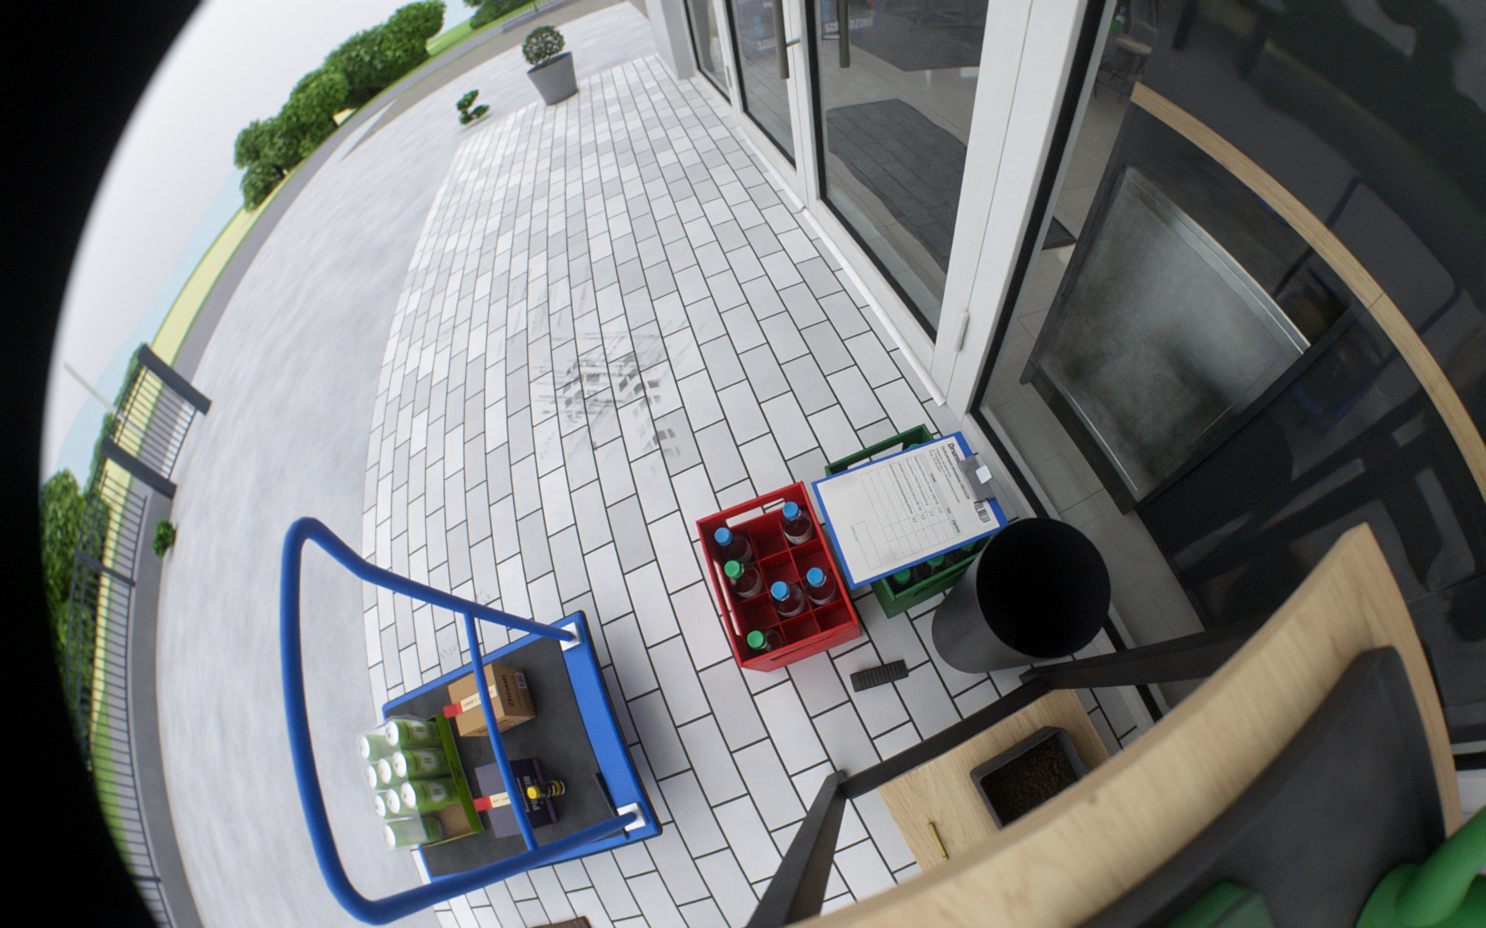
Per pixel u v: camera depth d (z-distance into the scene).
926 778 0.781
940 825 0.745
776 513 1.019
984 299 0.882
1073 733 0.807
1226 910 0.140
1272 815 0.177
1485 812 0.068
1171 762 0.199
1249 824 0.157
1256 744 0.199
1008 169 0.628
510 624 0.684
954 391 1.206
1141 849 0.182
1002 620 1.059
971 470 0.938
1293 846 0.167
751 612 1.066
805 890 0.327
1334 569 0.238
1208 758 0.198
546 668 0.859
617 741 0.814
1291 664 0.215
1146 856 0.180
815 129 1.243
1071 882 0.178
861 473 0.943
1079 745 0.797
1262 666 0.216
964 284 0.926
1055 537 0.704
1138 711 0.936
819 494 0.926
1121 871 0.178
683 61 2.267
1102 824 0.189
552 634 0.808
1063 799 0.209
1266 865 0.165
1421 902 0.085
